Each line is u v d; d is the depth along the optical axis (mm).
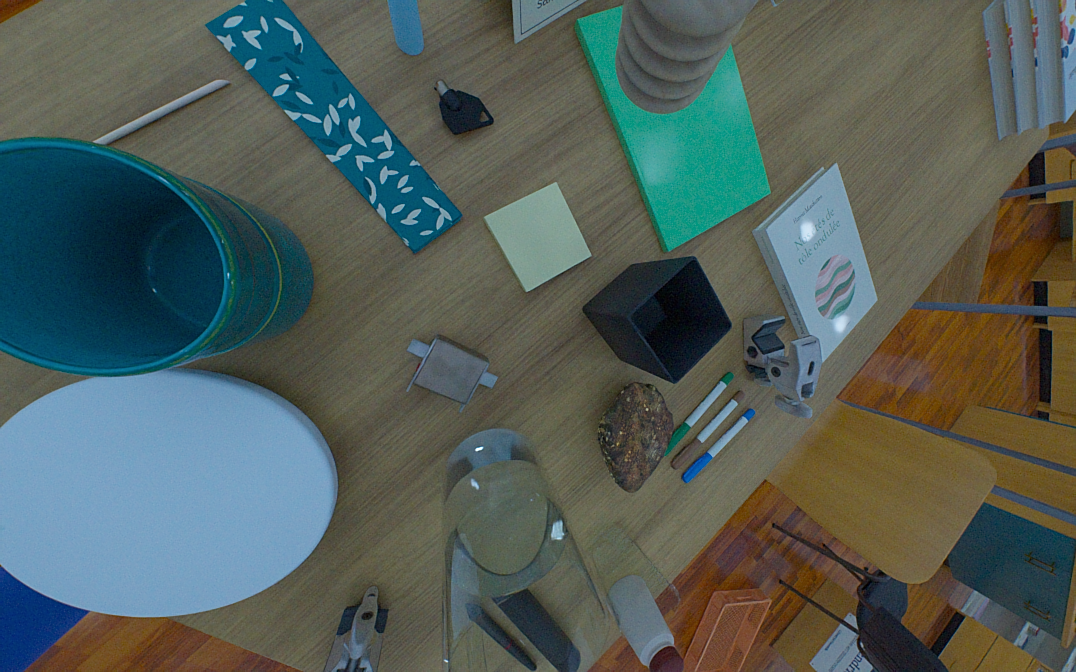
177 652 874
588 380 357
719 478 465
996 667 3102
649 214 344
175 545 216
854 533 787
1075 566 1786
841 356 519
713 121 342
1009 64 518
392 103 247
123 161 132
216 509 221
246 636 278
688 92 60
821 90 402
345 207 249
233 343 186
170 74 199
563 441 360
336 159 236
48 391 205
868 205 476
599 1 287
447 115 254
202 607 233
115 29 186
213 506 220
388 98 245
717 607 1677
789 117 390
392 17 213
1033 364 2966
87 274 173
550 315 327
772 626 2039
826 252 430
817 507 863
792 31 369
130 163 133
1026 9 468
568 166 306
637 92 64
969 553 2519
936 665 1108
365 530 300
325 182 241
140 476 202
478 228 288
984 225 1163
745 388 449
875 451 875
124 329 178
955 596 3449
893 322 559
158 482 206
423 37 245
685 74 55
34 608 353
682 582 1614
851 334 518
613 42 289
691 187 347
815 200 405
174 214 206
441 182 270
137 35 190
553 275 311
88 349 150
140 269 204
